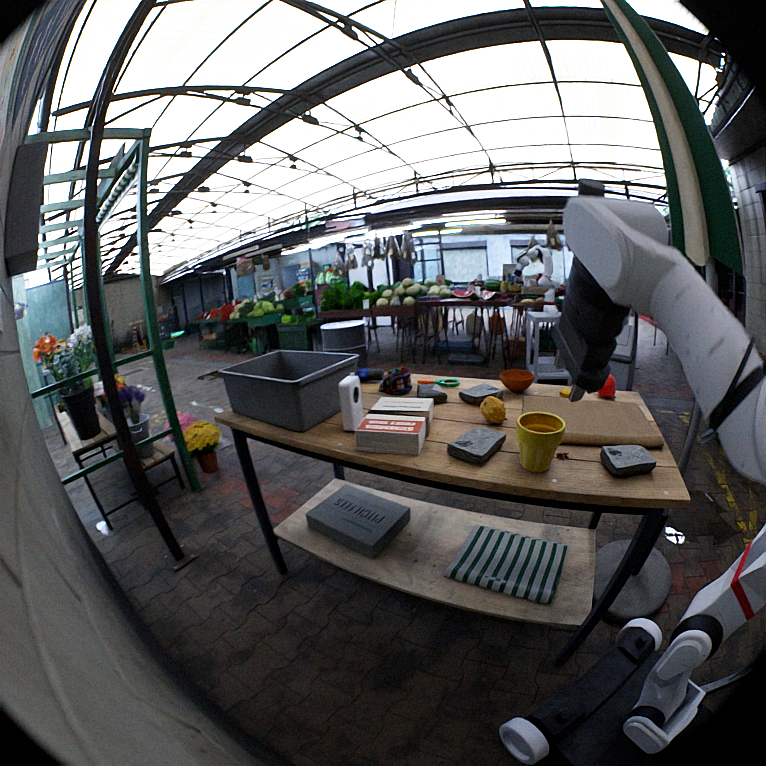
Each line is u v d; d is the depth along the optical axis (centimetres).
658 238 20.1
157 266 1064.6
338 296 512.1
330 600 112.8
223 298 1471.2
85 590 33.9
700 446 141.5
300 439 84.2
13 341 65.8
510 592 79.8
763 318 131.6
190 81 155.0
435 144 365.2
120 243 657.0
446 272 1053.8
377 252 476.8
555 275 857.2
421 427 72.4
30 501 29.2
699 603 21.0
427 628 94.3
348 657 85.0
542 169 369.8
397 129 338.1
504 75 196.3
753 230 114.6
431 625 95.4
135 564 122.5
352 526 116.0
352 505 128.7
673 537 89.4
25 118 33.3
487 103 252.2
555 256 838.1
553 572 82.4
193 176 428.3
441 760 39.0
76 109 92.8
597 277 22.9
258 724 54.1
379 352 531.7
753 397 7.9
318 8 101.3
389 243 453.4
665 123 37.3
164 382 173.9
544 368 309.4
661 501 37.7
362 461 73.5
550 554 90.8
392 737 50.8
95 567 67.4
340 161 430.1
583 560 83.0
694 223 41.9
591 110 198.6
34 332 334.1
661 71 24.8
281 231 654.7
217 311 750.0
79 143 133.0
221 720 41.6
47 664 6.0
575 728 28.1
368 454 73.8
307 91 255.4
